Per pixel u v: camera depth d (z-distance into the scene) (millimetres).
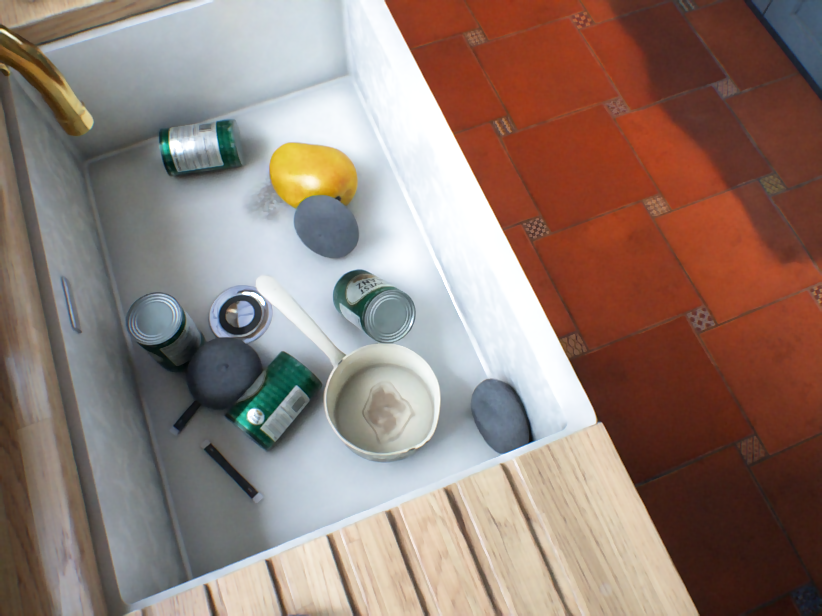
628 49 2015
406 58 903
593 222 1797
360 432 933
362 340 989
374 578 623
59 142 1026
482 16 2068
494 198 1827
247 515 898
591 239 1778
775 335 1672
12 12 888
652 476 1549
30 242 805
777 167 1855
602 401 1615
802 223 1790
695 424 1592
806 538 1493
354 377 963
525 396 841
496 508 645
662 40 2027
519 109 1936
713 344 1665
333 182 997
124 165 1107
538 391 782
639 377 1636
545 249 1768
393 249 1044
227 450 931
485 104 1943
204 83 1067
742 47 2015
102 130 1070
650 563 625
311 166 1000
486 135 1903
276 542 885
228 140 1042
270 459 926
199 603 616
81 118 569
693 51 2010
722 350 1659
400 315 903
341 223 968
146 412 951
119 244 1052
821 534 1496
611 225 1793
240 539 887
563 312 1702
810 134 1895
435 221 970
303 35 1059
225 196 1082
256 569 627
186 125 1059
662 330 1680
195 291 1021
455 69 1992
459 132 1910
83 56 944
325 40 1084
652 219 1800
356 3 967
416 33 2045
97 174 1101
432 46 2025
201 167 1062
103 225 1065
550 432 793
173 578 819
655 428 1590
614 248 1767
